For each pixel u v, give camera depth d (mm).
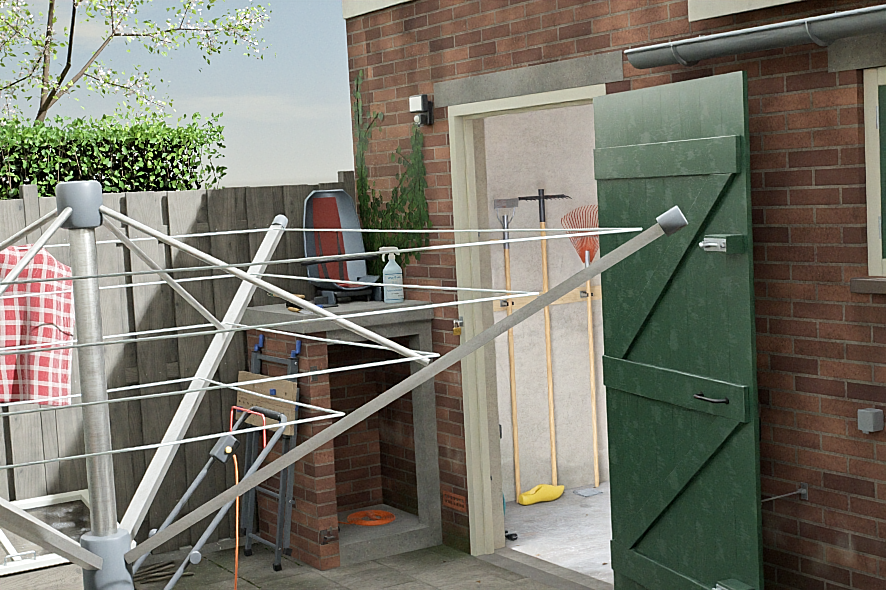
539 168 7299
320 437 2049
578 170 7445
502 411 7237
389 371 6786
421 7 6213
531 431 7349
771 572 4618
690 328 4576
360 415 2031
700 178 4438
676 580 4766
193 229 6445
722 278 4360
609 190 5057
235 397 6602
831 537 4371
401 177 6496
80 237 2099
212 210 6493
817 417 4376
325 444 6118
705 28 4651
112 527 2148
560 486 7268
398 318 6264
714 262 4398
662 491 4813
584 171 7468
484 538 6255
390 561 6240
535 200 7123
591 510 6991
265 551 6531
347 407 6832
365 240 6864
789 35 4107
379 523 6529
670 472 4787
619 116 4936
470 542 6274
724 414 4375
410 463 6689
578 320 7492
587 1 5183
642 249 4851
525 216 7262
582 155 7456
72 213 2081
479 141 6203
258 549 6575
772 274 4488
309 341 6051
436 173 6233
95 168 6535
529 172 7264
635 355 4967
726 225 4312
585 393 7543
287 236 6717
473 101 5911
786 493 4524
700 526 4619
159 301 6368
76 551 2042
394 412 6781
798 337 4414
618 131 4952
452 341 6248
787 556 4547
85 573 2139
